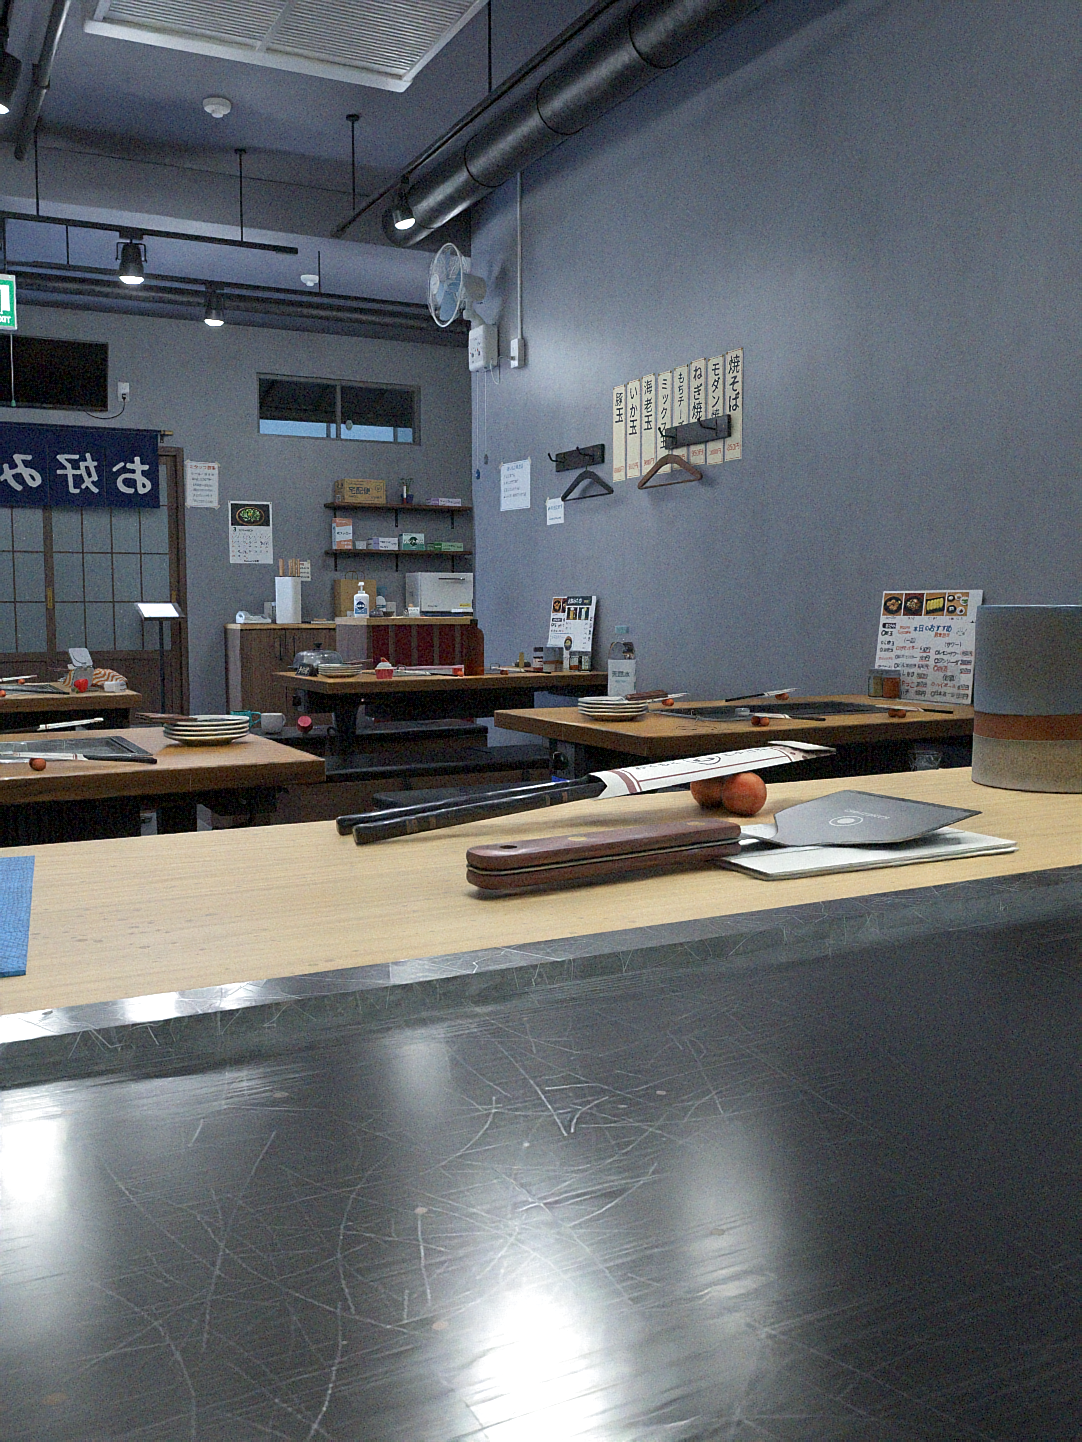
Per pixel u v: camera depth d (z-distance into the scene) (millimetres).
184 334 8162
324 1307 181
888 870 462
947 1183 219
